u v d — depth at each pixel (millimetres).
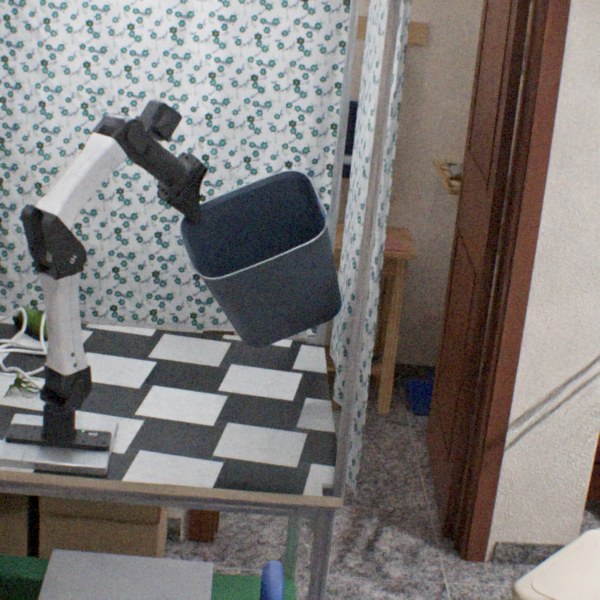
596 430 3797
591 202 3578
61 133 2965
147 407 2649
